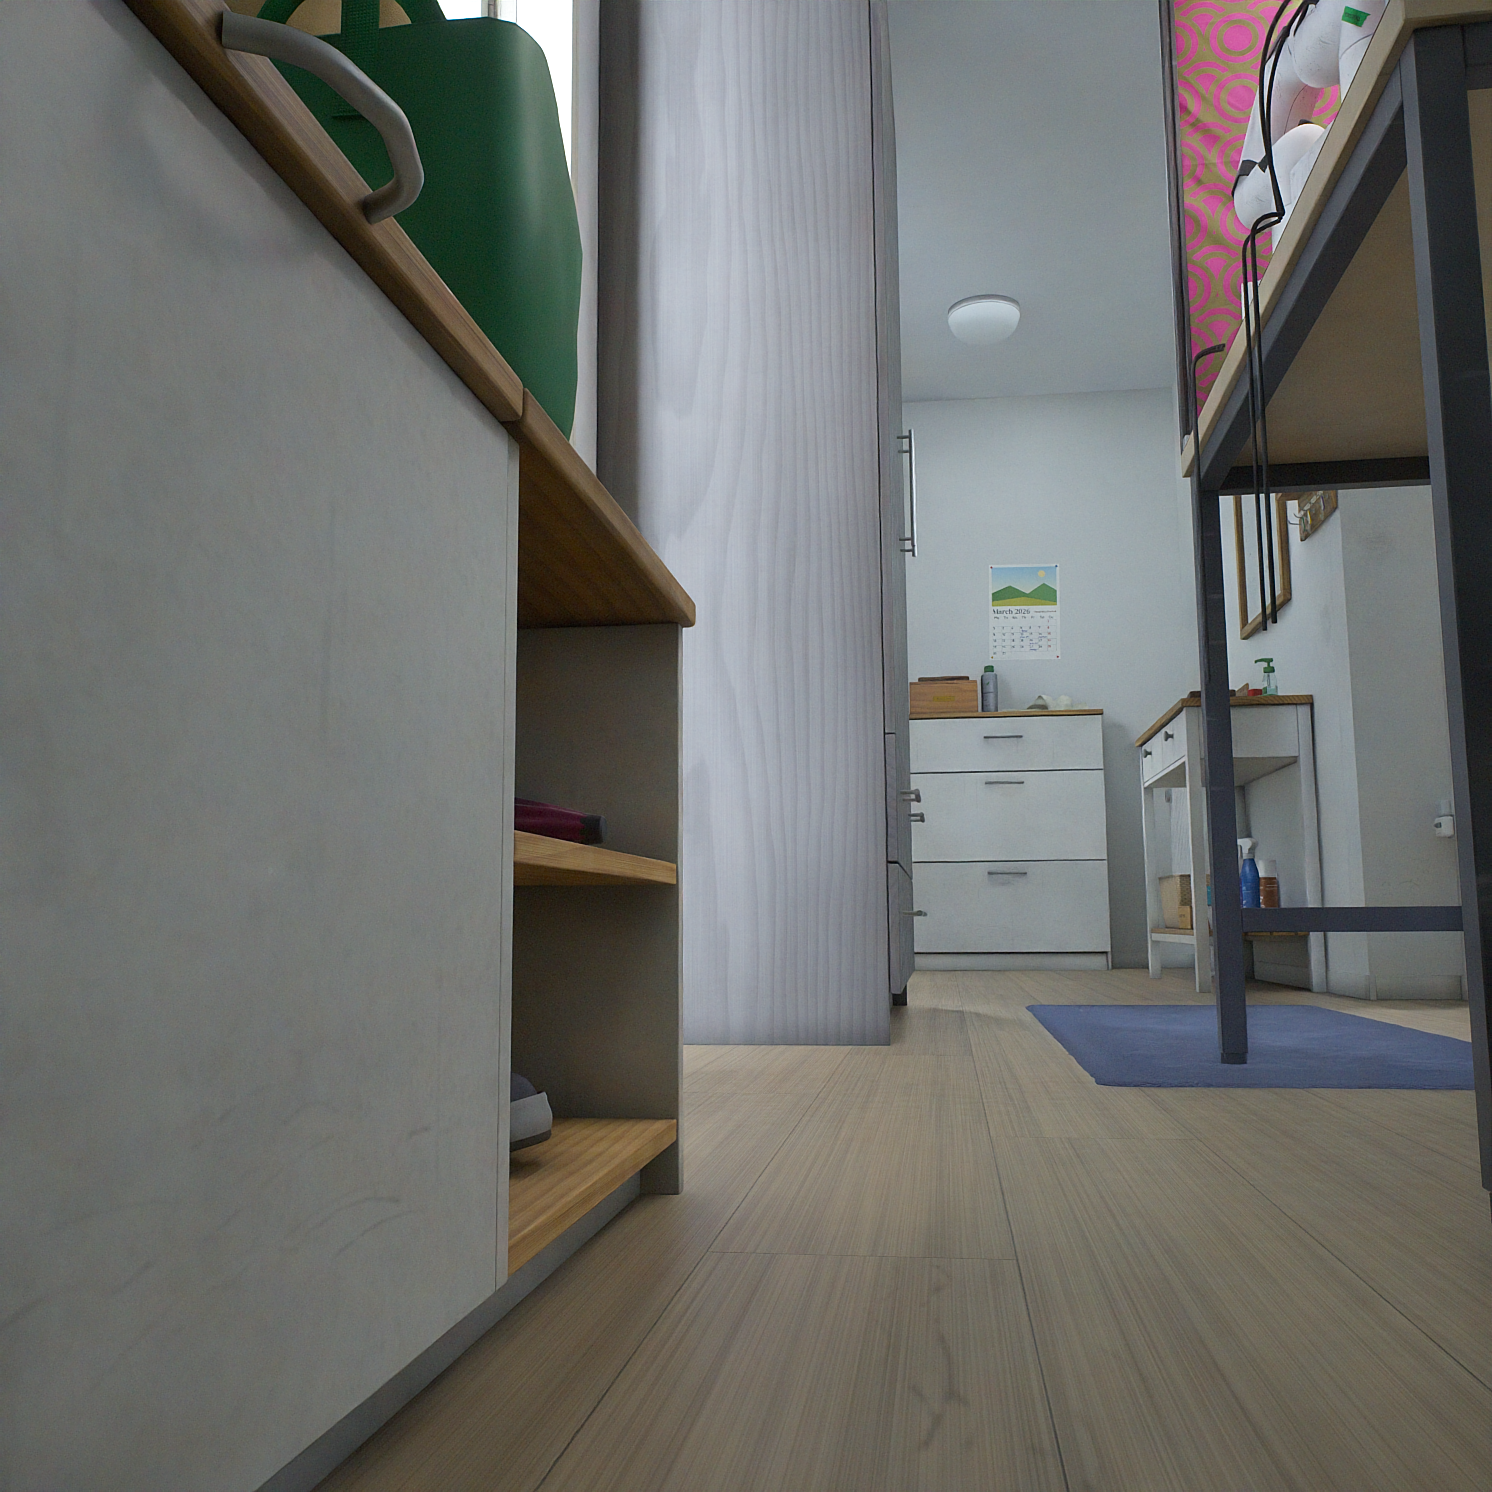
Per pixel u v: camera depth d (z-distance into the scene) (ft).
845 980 7.508
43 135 1.050
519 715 3.622
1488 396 3.183
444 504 1.892
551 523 2.695
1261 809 14.869
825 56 8.200
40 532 1.034
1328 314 4.892
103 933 1.099
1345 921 6.197
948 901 18.450
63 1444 1.034
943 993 12.702
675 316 8.126
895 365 9.710
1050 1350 2.160
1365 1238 2.897
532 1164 2.797
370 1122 1.598
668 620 3.569
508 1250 2.105
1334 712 12.038
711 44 8.312
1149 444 19.672
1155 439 19.669
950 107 12.904
